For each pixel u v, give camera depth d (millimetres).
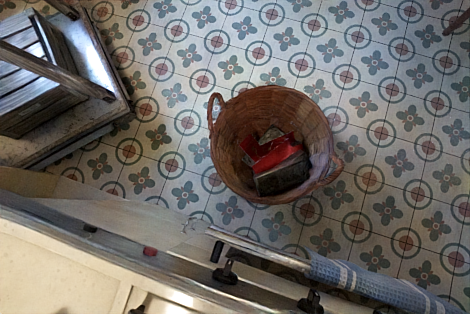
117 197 1182
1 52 694
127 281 340
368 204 1160
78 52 1172
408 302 454
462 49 1247
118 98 1125
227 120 1081
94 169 1259
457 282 1087
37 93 978
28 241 357
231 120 1117
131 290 345
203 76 1303
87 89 983
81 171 1261
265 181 1025
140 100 1302
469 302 1074
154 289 337
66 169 1268
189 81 1303
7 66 1004
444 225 1125
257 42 1315
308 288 533
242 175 1197
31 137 1120
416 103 1219
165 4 1381
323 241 1146
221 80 1294
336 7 1321
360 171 1184
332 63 1274
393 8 1302
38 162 1149
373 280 472
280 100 1093
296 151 1099
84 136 1152
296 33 1310
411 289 492
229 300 355
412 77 1240
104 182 1246
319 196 1177
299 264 481
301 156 1069
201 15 1358
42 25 1042
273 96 1081
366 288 462
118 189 1237
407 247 1121
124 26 1375
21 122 1053
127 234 560
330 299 503
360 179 1179
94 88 1003
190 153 1244
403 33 1278
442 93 1219
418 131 1197
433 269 1100
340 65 1270
